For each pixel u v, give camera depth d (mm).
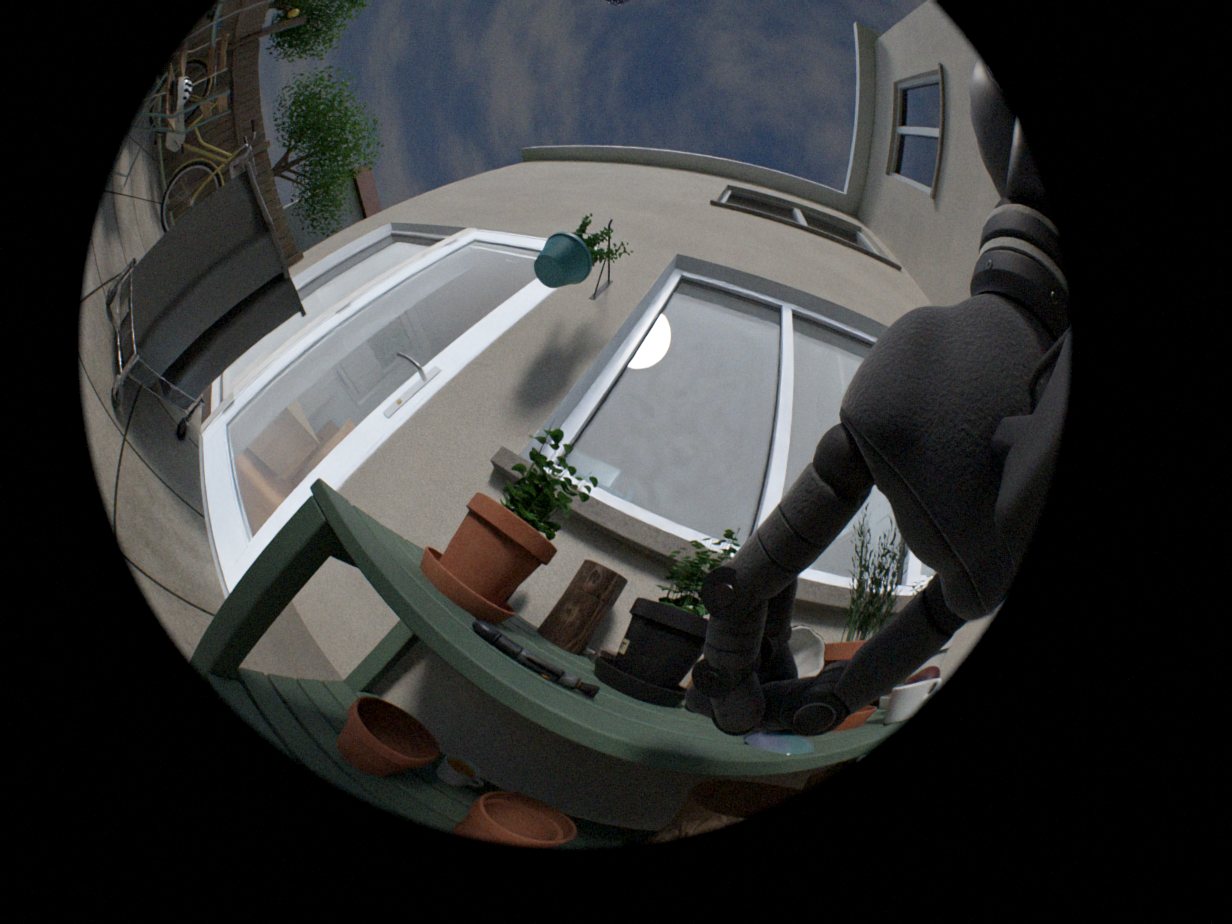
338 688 153
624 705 137
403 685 251
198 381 500
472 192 3023
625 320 1038
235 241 473
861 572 193
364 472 617
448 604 200
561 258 815
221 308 512
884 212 1901
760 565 69
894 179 1584
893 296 1160
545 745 190
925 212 1116
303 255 2191
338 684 163
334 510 188
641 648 223
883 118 1511
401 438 703
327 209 5445
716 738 74
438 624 138
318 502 190
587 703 123
